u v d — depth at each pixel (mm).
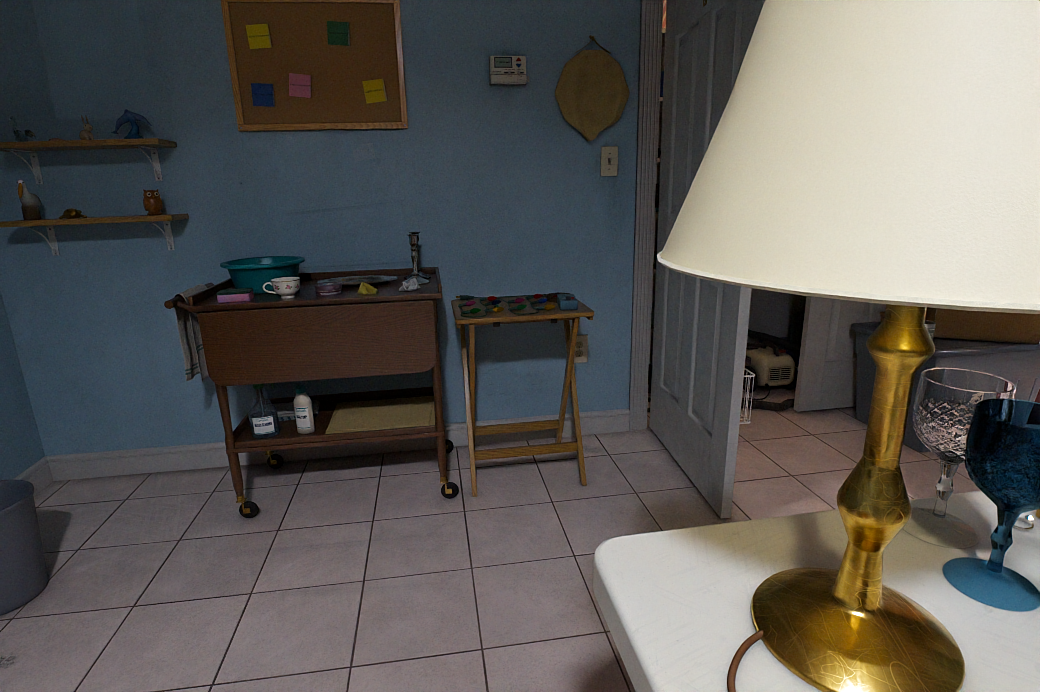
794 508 1908
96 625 1451
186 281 2110
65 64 1867
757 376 2923
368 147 2086
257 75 1958
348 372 1781
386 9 1965
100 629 1437
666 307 2296
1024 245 210
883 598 417
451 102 2089
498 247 2258
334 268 2182
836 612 405
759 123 292
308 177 2081
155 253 2068
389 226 2172
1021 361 2184
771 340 3264
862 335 2493
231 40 1912
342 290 1877
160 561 1709
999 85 218
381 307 1743
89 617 1479
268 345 1720
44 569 1592
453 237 2221
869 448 379
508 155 2171
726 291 1727
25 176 1936
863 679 367
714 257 297
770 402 2733
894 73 240
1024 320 2148
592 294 2371
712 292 1834
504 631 1409
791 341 3246
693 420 2042
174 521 1921
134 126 1878
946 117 226
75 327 2091
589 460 2289
